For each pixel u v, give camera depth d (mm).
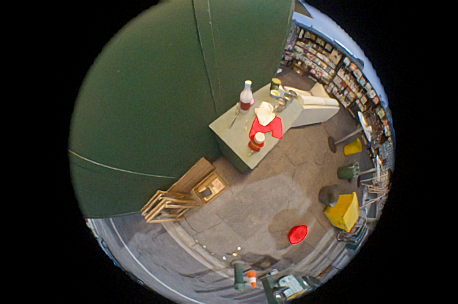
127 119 238
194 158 983
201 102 516
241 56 406
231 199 1421
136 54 101
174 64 242
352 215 528
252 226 1272
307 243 1012
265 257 1030
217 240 1199
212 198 1422
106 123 152
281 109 736
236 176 1524
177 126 512
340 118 1875
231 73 482
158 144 480
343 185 1306
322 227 1083
